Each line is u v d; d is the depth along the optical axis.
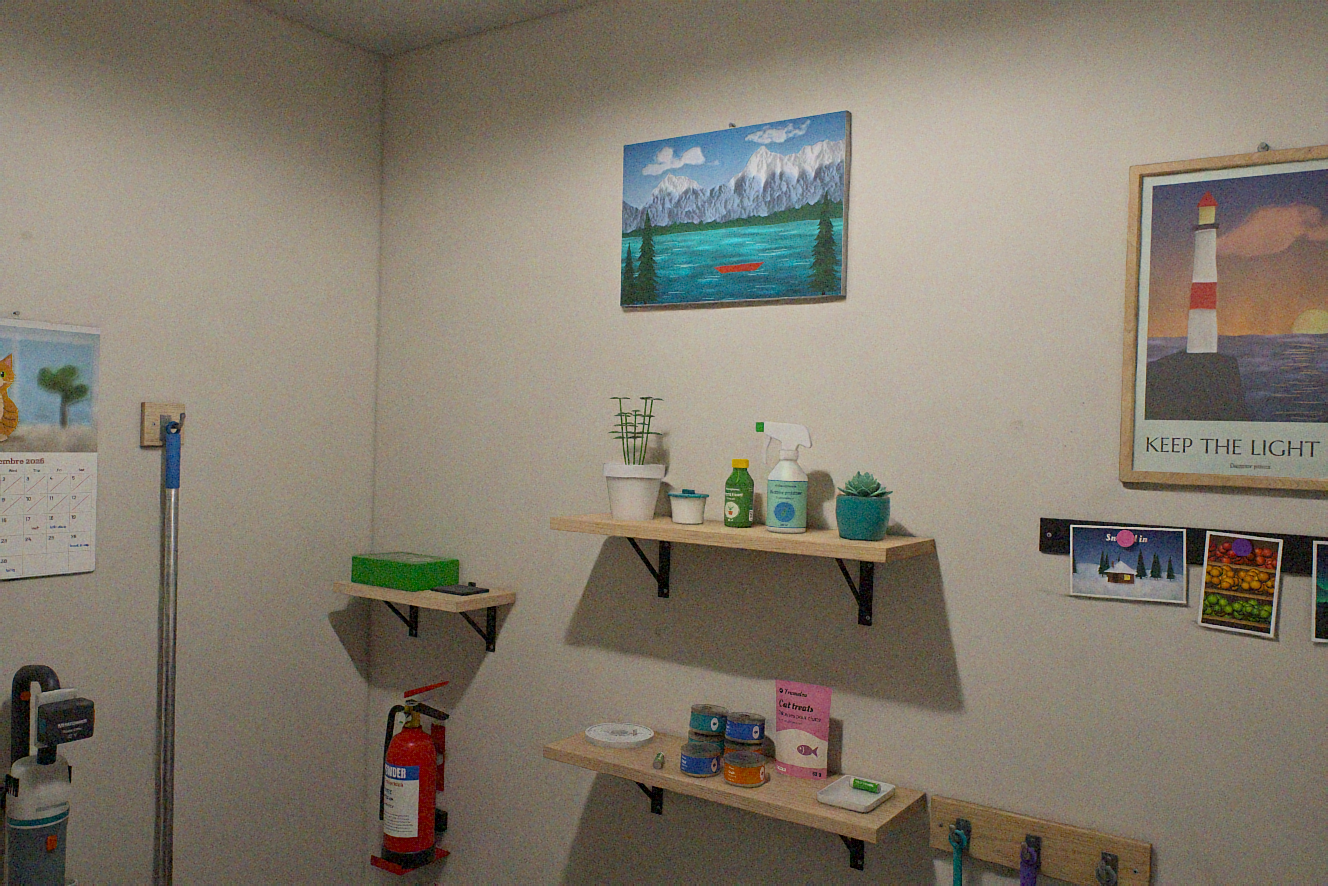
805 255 1.766
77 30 1.824
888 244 1.705
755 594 1.839
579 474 2.060
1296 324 1.378
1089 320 1.531
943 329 1.653
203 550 2.053
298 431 2.225
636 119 1.988
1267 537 1.398
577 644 2.061
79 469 1.844
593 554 2.040
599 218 2.036
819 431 1.772
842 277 1.731
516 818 2.147
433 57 2.294
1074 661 1.540
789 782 1.689
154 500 1.967
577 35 2.069
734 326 1.865
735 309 1.865
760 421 1.835
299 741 2.253
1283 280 1.386
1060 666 1.551
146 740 1.970
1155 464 1.474
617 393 2.009
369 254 2.364
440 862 2.269
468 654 2.225
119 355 1.904
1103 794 1.517
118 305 1.899
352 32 2.236
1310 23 1.379
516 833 2.147
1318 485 1.358
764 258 1.809
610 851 2.013
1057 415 1.556
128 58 1.899
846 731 1.741
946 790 1.646
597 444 2.036
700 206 1.881
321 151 2.249
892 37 1.703
